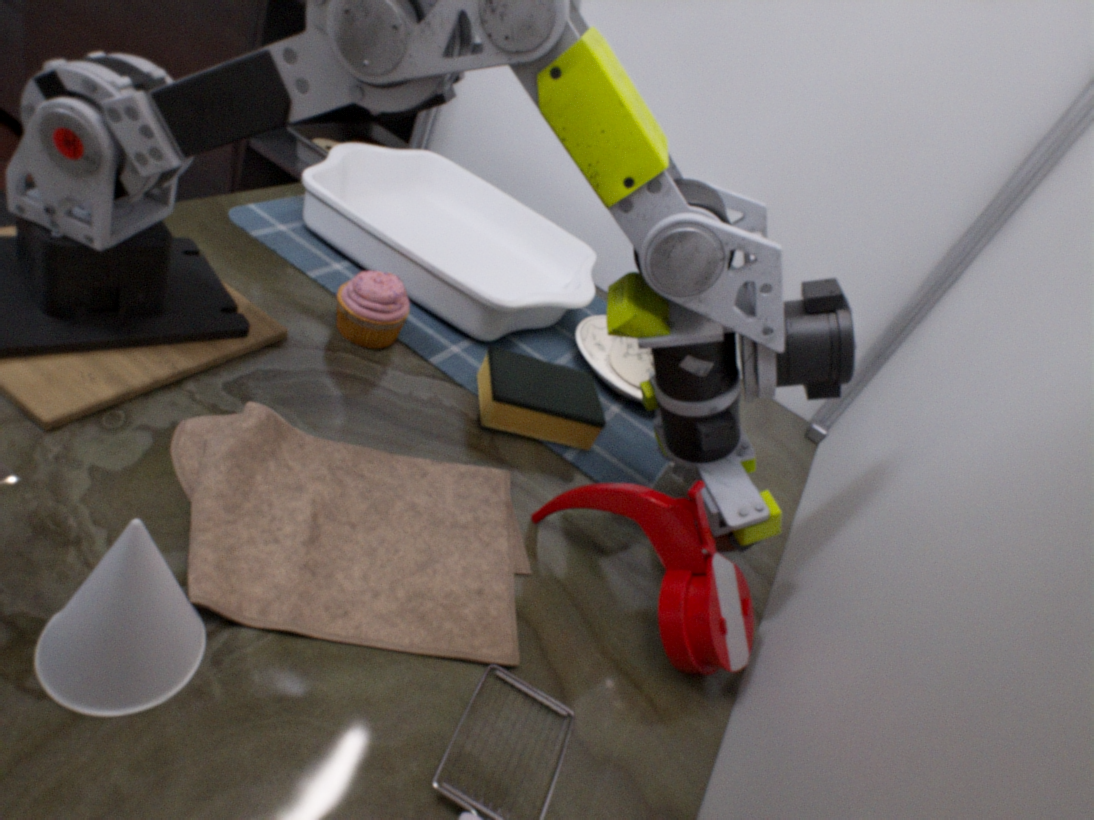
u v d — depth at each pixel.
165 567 0.315
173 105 0.389
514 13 0.330
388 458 0.501
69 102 0.392
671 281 0.389
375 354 0.602
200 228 0.644
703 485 0.440
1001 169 0.656
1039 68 0.616
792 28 0.691
